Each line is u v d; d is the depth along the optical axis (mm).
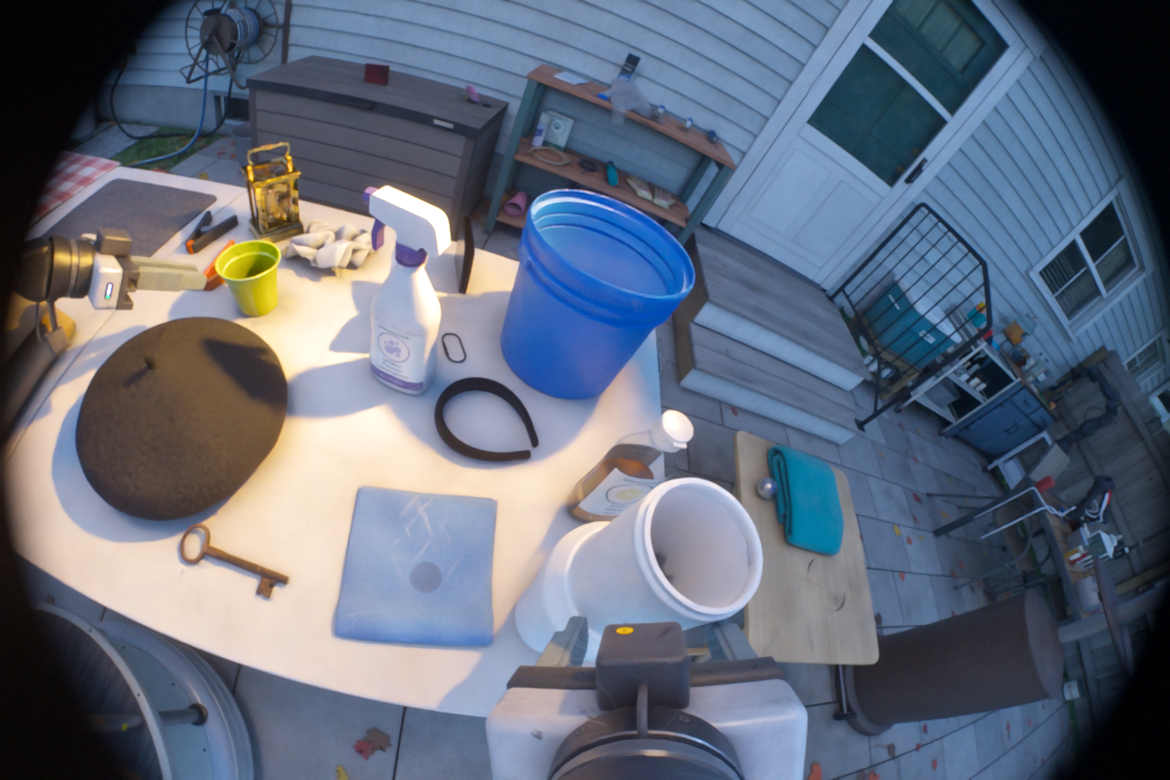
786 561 723
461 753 834
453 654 384
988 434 3045
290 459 420
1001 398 2673
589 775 79
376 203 339
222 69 1357
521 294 530
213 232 515
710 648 232
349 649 344
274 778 615
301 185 1586
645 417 683
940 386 2799
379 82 1407
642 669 123
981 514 1890
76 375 321
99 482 257
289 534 378
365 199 341
